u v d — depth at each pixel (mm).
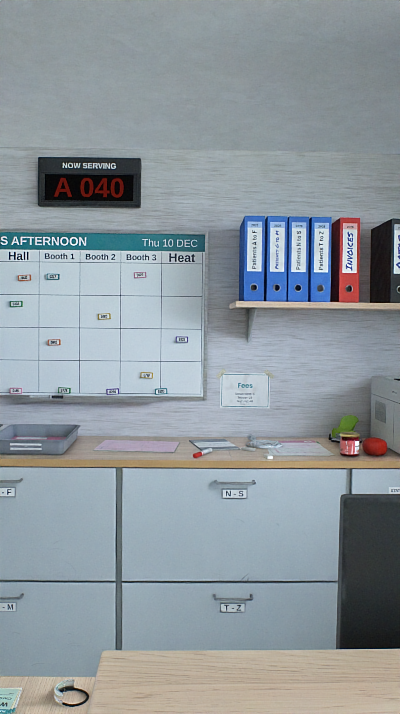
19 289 2696
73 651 2279
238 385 2748
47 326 2705
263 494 2274
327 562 2290
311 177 2724
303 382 2757
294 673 518
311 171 2723
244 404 2753
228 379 2747
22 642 2273
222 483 2231
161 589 2278
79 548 2264
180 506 2268
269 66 2801
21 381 2711
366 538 612
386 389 2512
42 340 2707
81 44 2595
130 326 2714
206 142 3990
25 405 2730
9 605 2264
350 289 2565
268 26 2421
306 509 2280
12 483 2249
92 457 2283
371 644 617
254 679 509
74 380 2717
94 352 2715
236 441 2637
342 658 543
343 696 485
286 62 2755
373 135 3789
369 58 2696
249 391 2751
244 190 2718
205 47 2615
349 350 2757
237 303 2437
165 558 2274
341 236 2445
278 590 2289
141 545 2270
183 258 2709
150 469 2260
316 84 3002
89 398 2716
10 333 2702
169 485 2264
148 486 2262
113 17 2361
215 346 2741
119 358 2718
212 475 2266
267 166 2717
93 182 2655
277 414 2760
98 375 2719
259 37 2516
